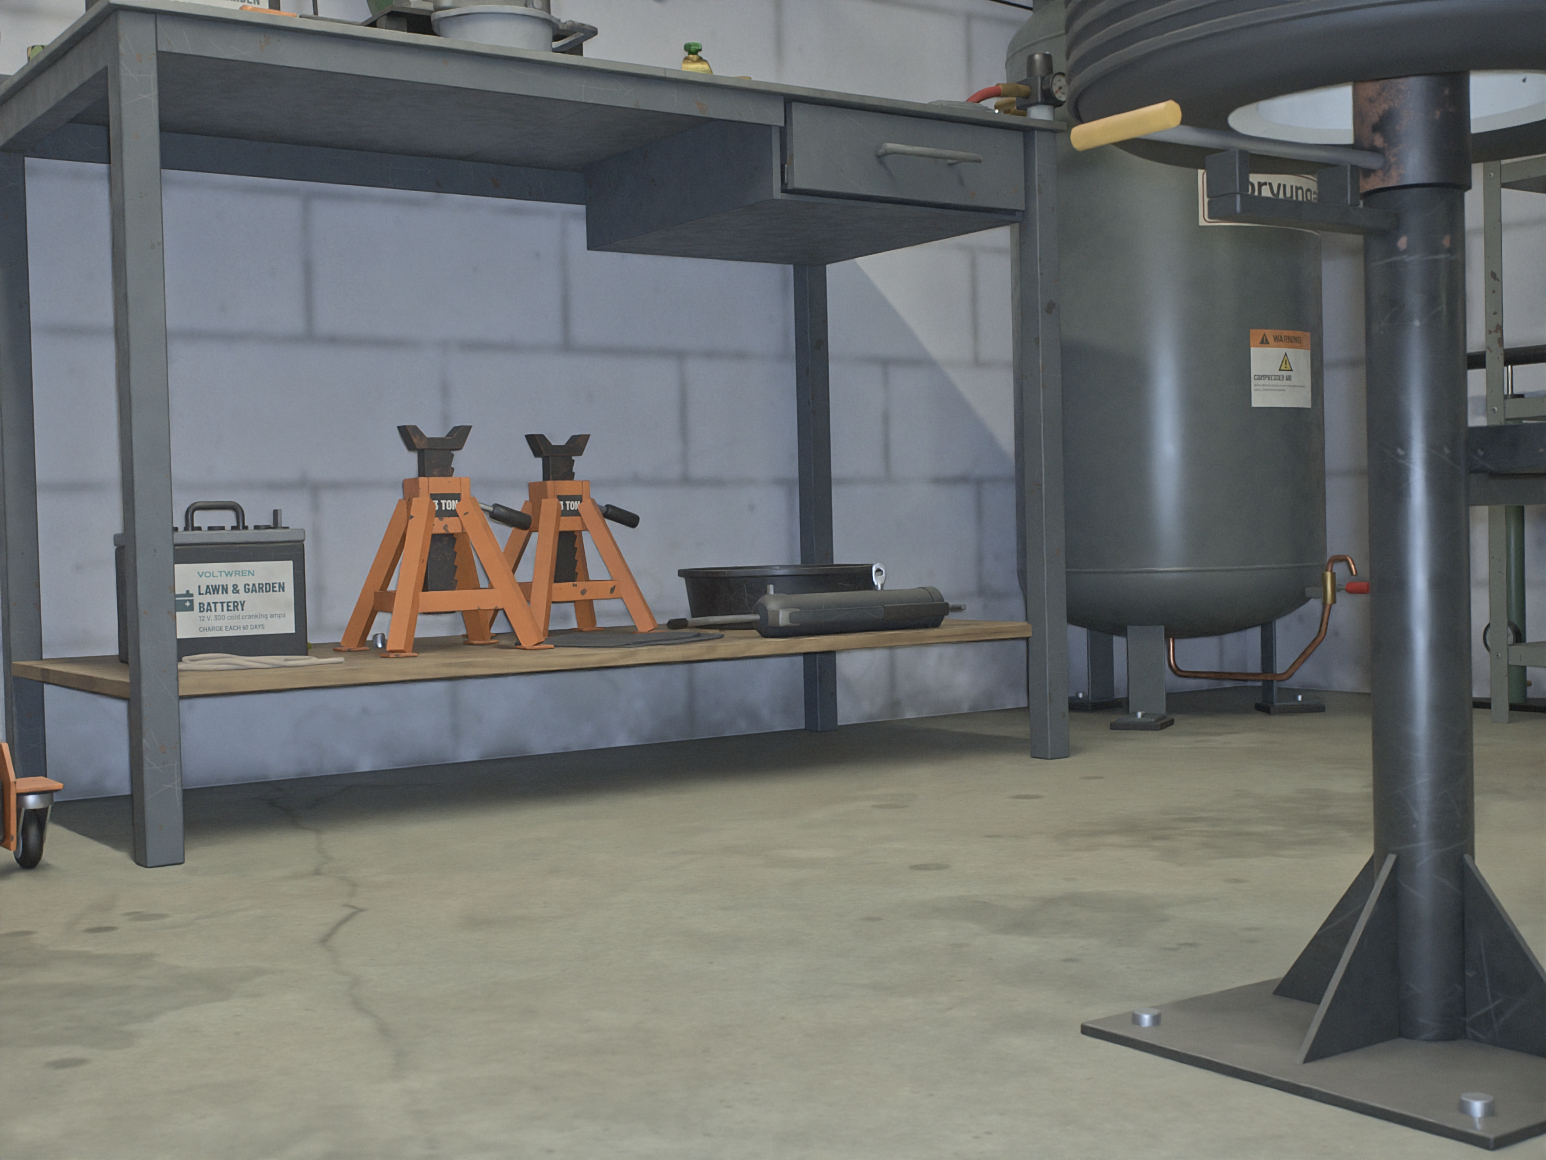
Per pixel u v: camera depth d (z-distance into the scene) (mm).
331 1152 1025
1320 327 3104
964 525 3363
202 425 2595
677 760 2764
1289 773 2451
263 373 2643
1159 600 2997
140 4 1928
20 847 1951
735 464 3088
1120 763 2598
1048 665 2651
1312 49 1014
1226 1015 1230
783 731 3127
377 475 2739
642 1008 1320
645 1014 1303
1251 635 3770
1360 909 1220
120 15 1927
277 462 2655
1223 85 1064
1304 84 1064
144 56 1941
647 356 2993
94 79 2022
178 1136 1060
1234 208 1068
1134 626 3081
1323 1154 981
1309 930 1515
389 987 1402
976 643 3381
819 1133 1036
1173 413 2968
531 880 1825
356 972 1454
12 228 2385
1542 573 3243
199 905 1742
